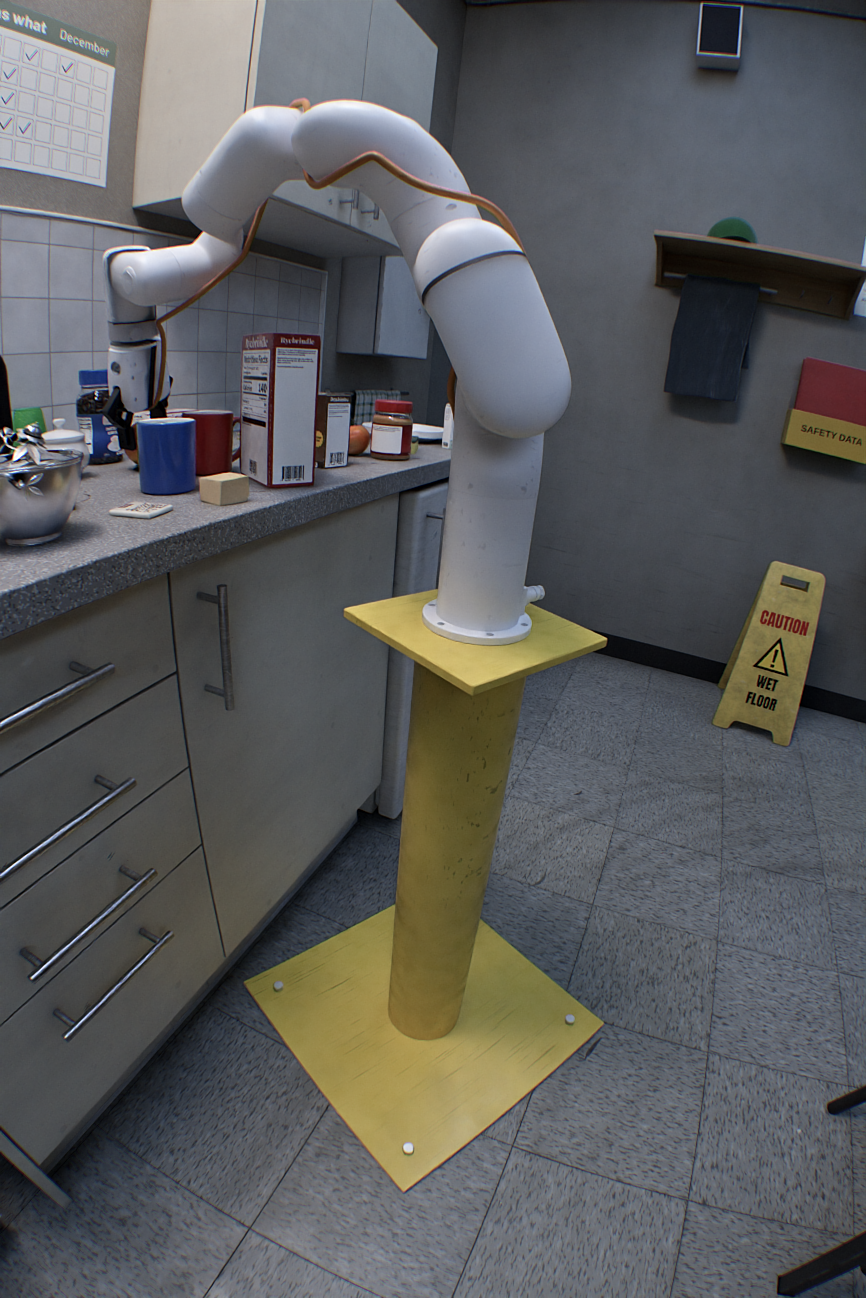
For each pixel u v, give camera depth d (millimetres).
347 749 1230
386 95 1105
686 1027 1050
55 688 541
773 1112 872
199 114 840
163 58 810
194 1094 853
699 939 1258
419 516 1171
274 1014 1010
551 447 2368
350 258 1638
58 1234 595
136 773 677
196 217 580
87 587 507
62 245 861
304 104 487
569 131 1827
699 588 2352
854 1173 744
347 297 1693
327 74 920
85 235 894
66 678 552
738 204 1731
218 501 711
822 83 1419
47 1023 589
